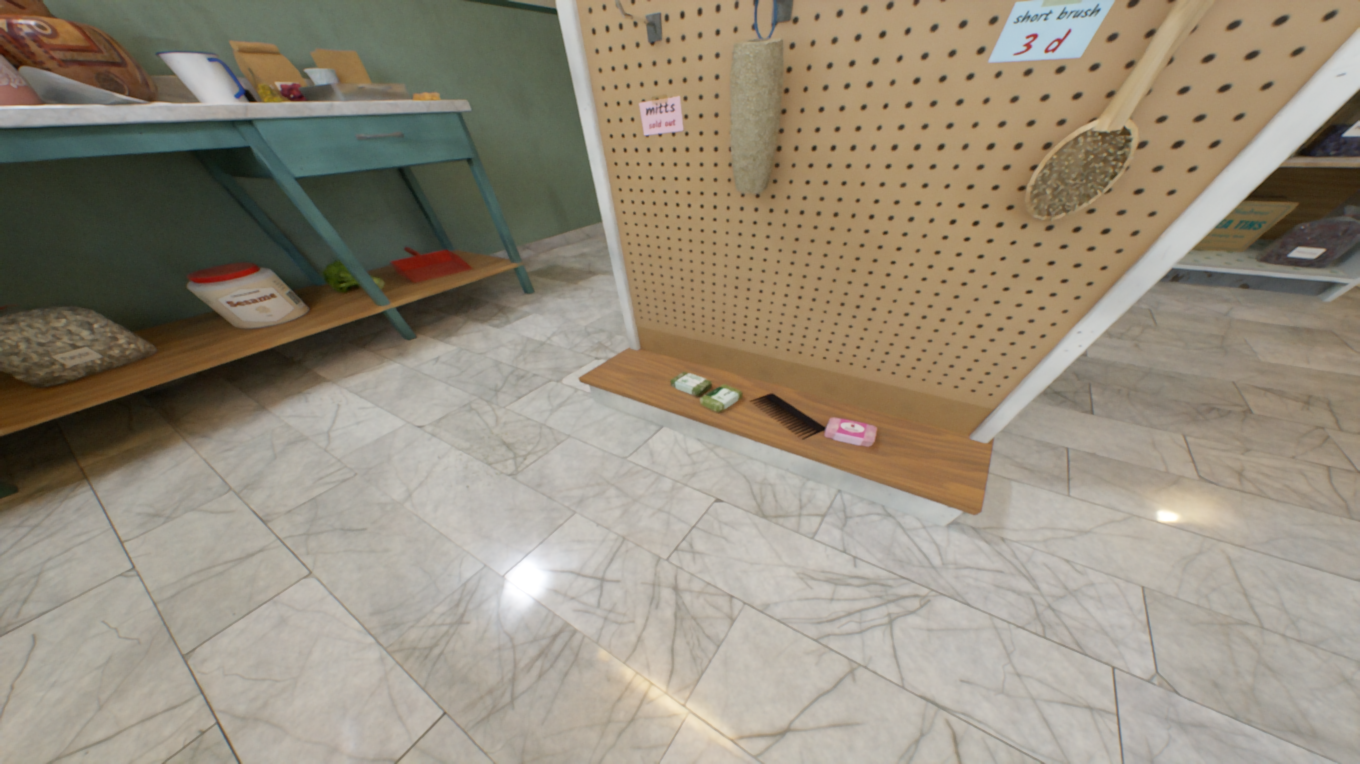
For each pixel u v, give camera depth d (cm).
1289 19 31.3
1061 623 57.4
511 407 107.3
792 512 75.2
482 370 124.1
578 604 62.9
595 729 49.9
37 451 101.4
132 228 116.1
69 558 74.4
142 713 53.6
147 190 115.3
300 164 100.5
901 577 64.0
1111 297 48.5
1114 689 51.0
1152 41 33.5
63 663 59.3
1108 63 37.0
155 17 104.4
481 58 166.0
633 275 89.4
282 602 65.4
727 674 54.1
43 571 72.4
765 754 47.2
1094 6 35.2
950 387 69.6
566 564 68.6
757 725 49.5
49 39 81.2
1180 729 47.3
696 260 77.5
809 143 53.7
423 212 171.9
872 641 56.6
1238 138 36.4
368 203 157.5
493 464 89.6
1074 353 55.0
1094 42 36.6
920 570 64.8
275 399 116.1
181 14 107.1
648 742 48.6
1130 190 42.1
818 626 58.6
